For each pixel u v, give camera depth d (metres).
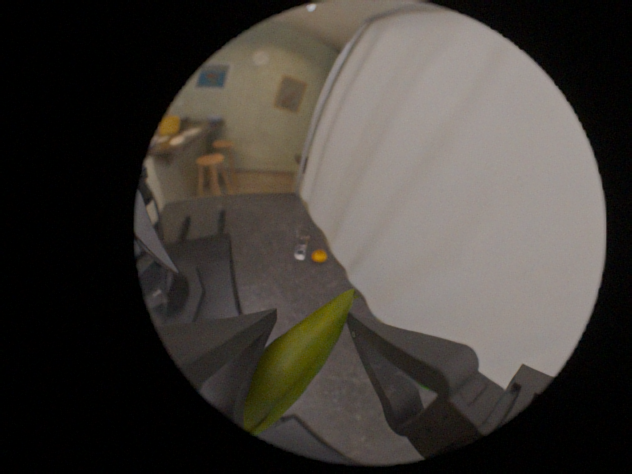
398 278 0.306
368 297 0.407
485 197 0.160
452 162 0.178
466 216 0.186
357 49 0.230
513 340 0.119
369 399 0.177
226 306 0.175
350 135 0.342
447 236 0.214
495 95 0.093
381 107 0.254
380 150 0.268
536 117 0.065
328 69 1.185
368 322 0.062
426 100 0.175
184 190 0.553
